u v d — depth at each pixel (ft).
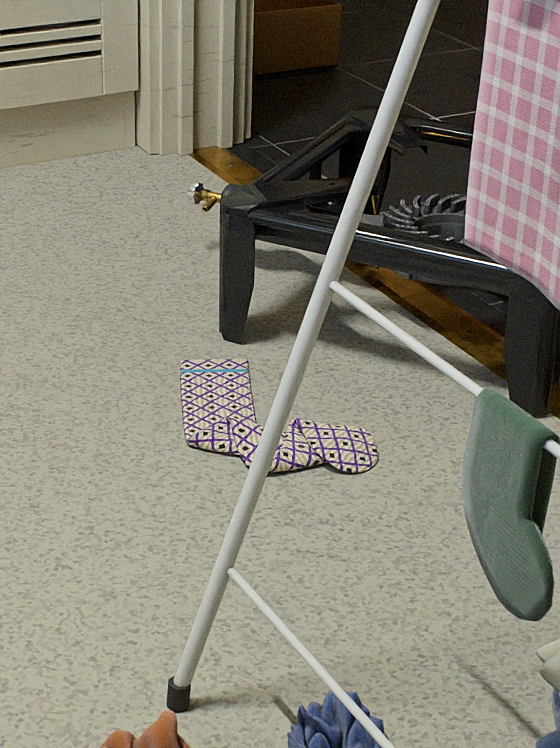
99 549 4.517
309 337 3.574
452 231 6.015
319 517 4.706
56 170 7.252
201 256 6.420
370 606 4.315
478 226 3.363
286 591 4.364
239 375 5.467
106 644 4.125
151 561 4.472
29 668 4.025
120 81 7.297
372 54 9.129
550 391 5.260
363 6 10.109
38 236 6.550
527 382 5.227
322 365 5.591
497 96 3.211
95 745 3.774
